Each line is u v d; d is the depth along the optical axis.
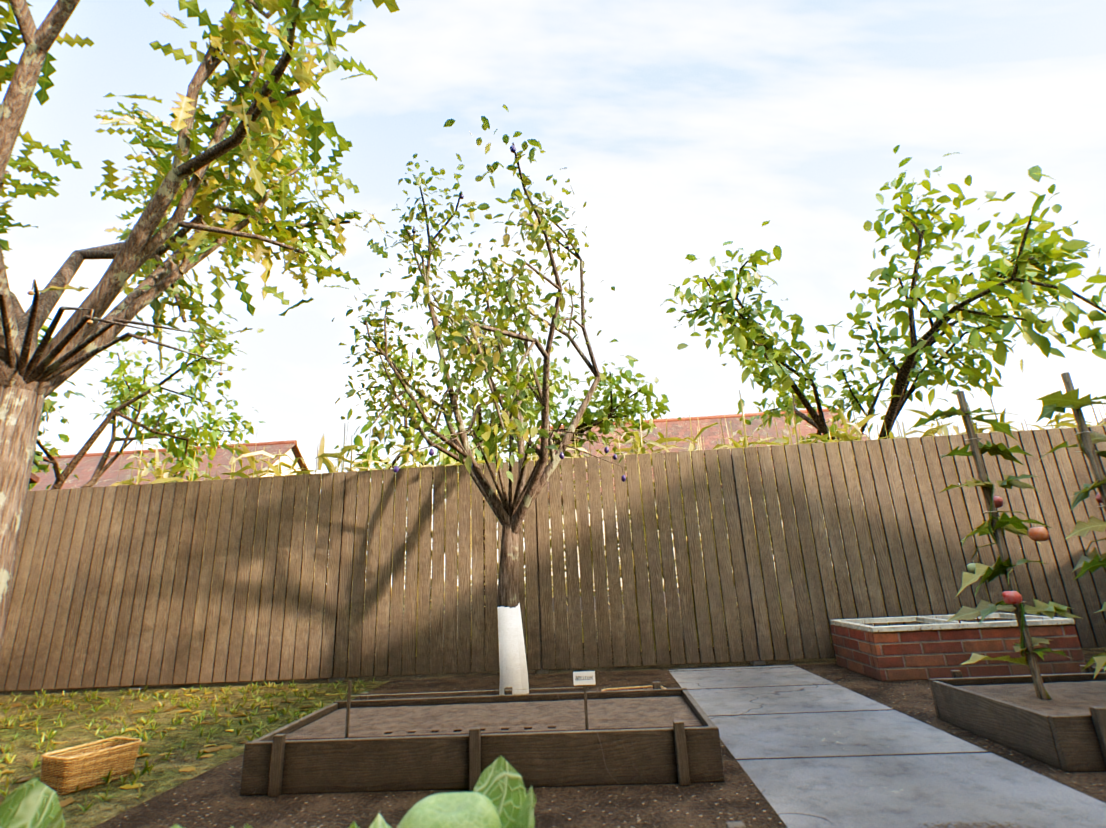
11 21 4.646
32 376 4.191
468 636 4.708
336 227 6.049
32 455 4.206
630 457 5.042
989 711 2.360
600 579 4.761
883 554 4.654
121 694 4.615
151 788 2.277
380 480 5.151
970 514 4.694
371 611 4.824
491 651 4.660
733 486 4.905
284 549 5.032
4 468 3.996
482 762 2.119
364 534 5.019
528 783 2.088
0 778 2.508
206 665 4.797
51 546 5.200
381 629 4.775
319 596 4.892
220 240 5.489
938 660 3.678
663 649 4.572
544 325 4.057
